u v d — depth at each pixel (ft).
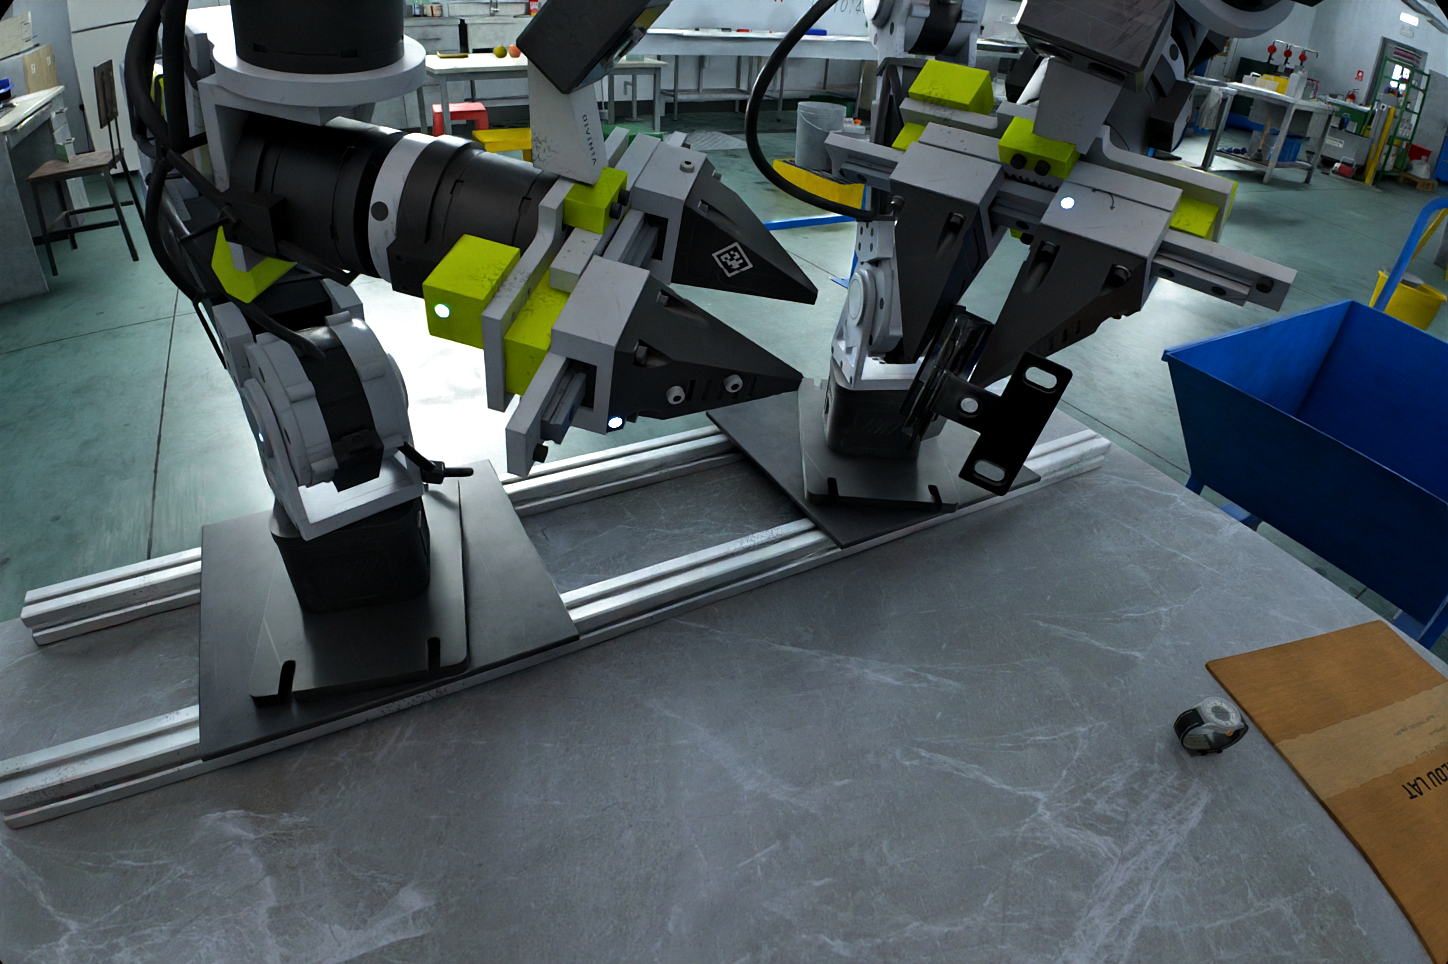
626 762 1.455
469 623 1.570
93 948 1.041
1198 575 2.030
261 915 1.143
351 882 1.211
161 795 1.296
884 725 1.564
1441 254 16.186
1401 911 1.204
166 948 1.071
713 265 0.985
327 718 1.350
